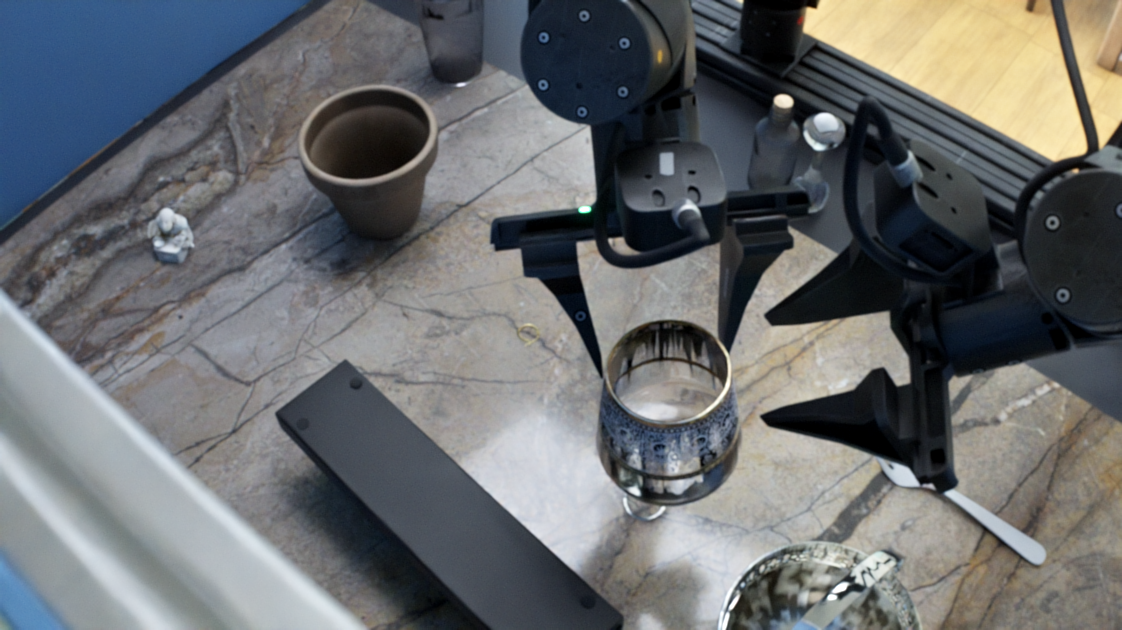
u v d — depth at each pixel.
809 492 0.772
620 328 0.860
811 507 0.765
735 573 0.736
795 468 0.784
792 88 0.984
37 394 0.165
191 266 0.904
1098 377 0.828
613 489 0.777
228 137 0.997
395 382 0.833
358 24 1.092
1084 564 0.730
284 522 0.763
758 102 1.017
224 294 0.886
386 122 0.904
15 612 0.143
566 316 0.868
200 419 0.814
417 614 0.722
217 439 0.804
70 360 0.848
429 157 0.846
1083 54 2.171
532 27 0.471
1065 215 0.401
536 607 0.646
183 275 0.899
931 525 0.753
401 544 0.673
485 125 0.998
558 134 0.989
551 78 0.477
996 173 0.920
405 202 0.874
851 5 2.252
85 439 0.160
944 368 0.490
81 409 0.163
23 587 0.146
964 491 0.769
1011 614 0.710
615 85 0.468
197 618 0.150
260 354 0.850
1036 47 2.180
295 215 0.936
